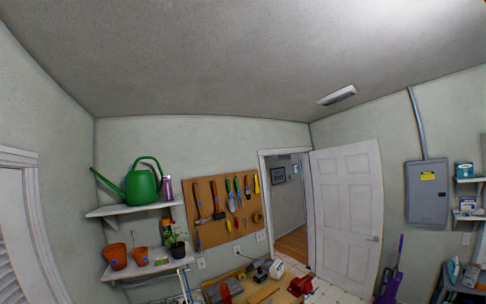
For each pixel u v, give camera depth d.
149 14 0.284
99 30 0.265
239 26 0.396
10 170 0.172
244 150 1.344
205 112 1.144
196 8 0.305
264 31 0.424
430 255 0.586
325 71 0.686
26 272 0.140
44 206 0.300
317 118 1.684
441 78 0.483
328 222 1.580
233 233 1.175
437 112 0.581
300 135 1.771
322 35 0.427
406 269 0.758
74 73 0.373
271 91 0.919
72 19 0.186
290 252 2.500
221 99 0.959
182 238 0.999
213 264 1.077
